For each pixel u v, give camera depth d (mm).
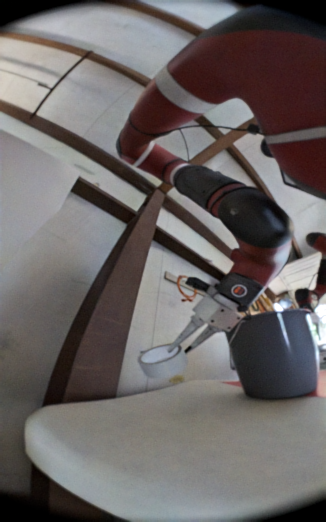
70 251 807
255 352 304
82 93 965
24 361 373
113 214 1270
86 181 985
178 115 150
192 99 111
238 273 236
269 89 53
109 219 1256
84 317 625
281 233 152
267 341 302
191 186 259
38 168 265
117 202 1107
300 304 641
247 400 237
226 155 1801
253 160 1807
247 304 216
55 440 54
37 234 710
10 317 433
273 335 304
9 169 174
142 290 1024
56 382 376
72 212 992
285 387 210
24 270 572
